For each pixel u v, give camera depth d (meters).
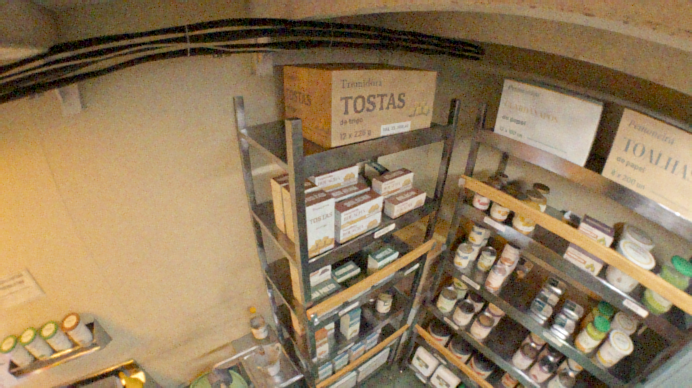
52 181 0.606
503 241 1.487
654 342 0.681
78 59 0.358
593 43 0.514
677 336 0.477
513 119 0.881
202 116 0.857
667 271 0.557
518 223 0.987
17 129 0.477
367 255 1.407
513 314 1.065
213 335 1.313
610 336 0.752
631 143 0.568
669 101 0.610
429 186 1.847
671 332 0.496
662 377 0.508
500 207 1.038
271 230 0.998
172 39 0.464
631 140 0.565
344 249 0.911
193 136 0.868
